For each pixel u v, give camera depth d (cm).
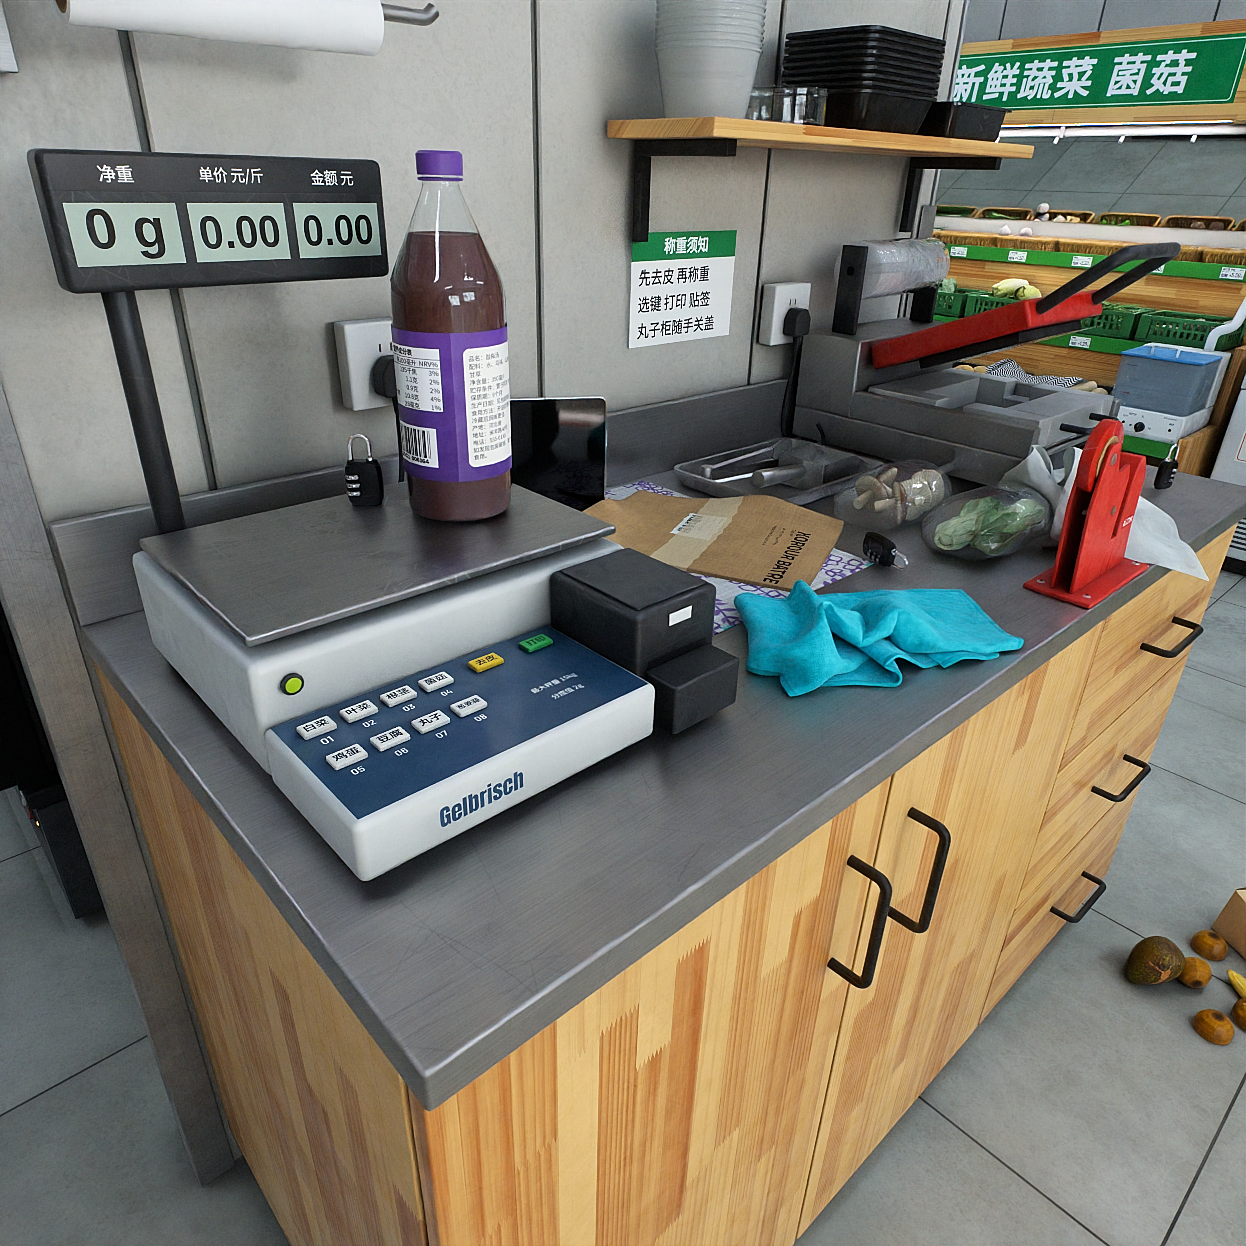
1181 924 163.9
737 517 107.4
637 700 62.0
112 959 150.9
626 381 118.5
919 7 131.9
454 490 72.0
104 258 60.8
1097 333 335.7
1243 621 280.5
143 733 73.5
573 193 102.2
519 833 56.5
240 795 59.3
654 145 102.0
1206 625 277.3
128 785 91.1
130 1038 137.4
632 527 102.7
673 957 57.1
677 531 104.0
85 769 87.0
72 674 83.0
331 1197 72.2
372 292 90.1
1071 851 131.8
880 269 133.2
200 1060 109.8
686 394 127.4
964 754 82.2
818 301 140.6
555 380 110.2
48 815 145.3
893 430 128.5
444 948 48.0
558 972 46.7
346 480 75.9
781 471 114.5
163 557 66.1
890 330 137.8
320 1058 58.9
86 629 79.9
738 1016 67.9
